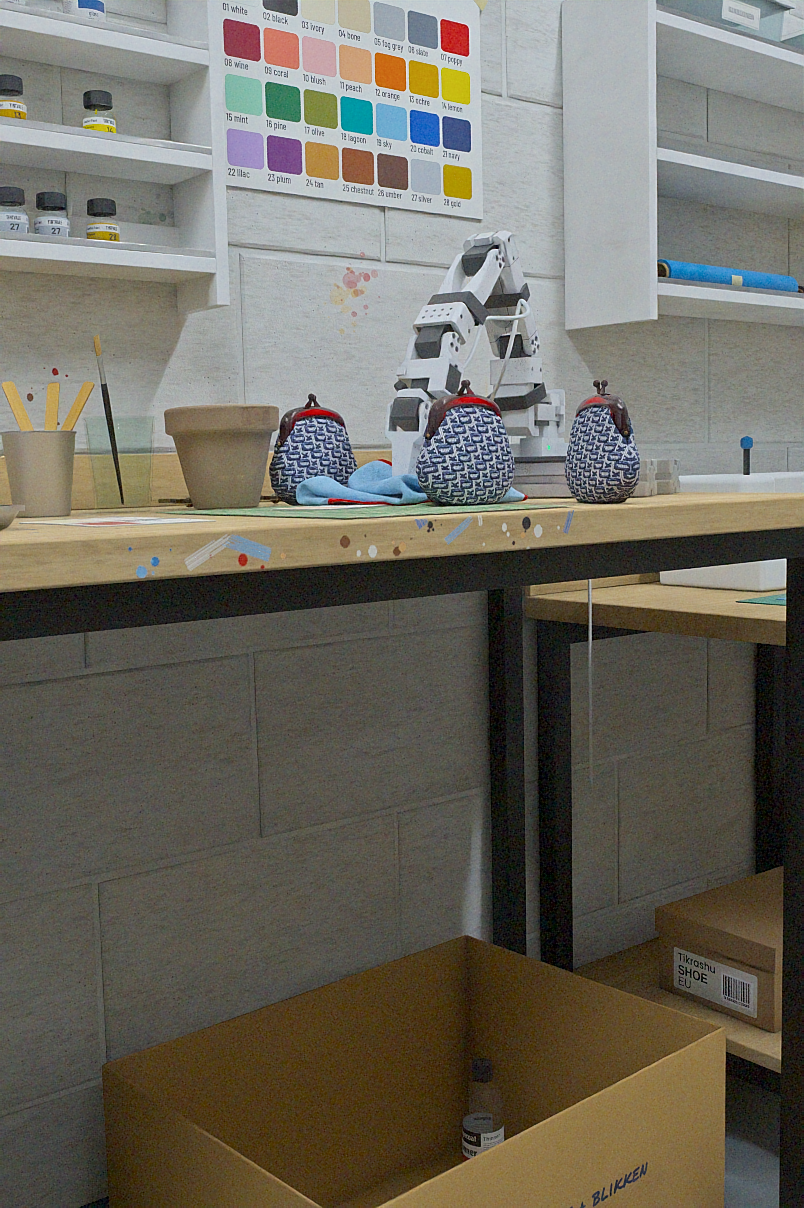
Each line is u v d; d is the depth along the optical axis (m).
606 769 2.007
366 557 0.982
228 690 1.569
